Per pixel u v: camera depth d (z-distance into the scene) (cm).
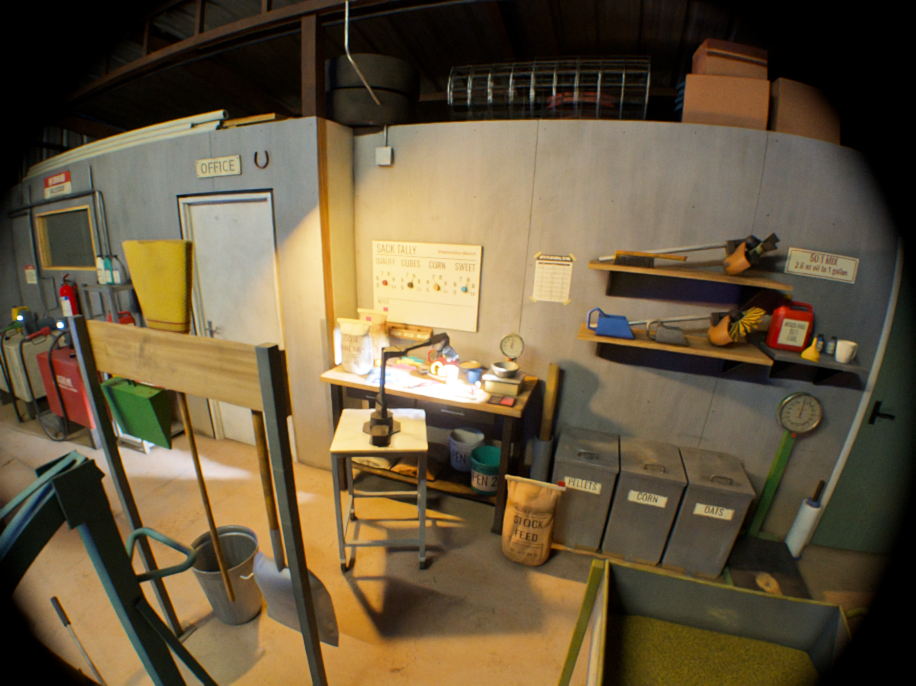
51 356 317.7
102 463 313.5
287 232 263.2
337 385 269.6
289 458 109.4
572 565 239.2
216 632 186.6
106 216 321.3
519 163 238.2
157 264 110.6
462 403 235.7
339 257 278.3
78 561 216.0
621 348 253.5
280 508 113.6
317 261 262.6
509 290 265.8
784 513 248.5
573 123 220.8
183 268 108.4
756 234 206.9
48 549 220.1
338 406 275.2
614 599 110.9
